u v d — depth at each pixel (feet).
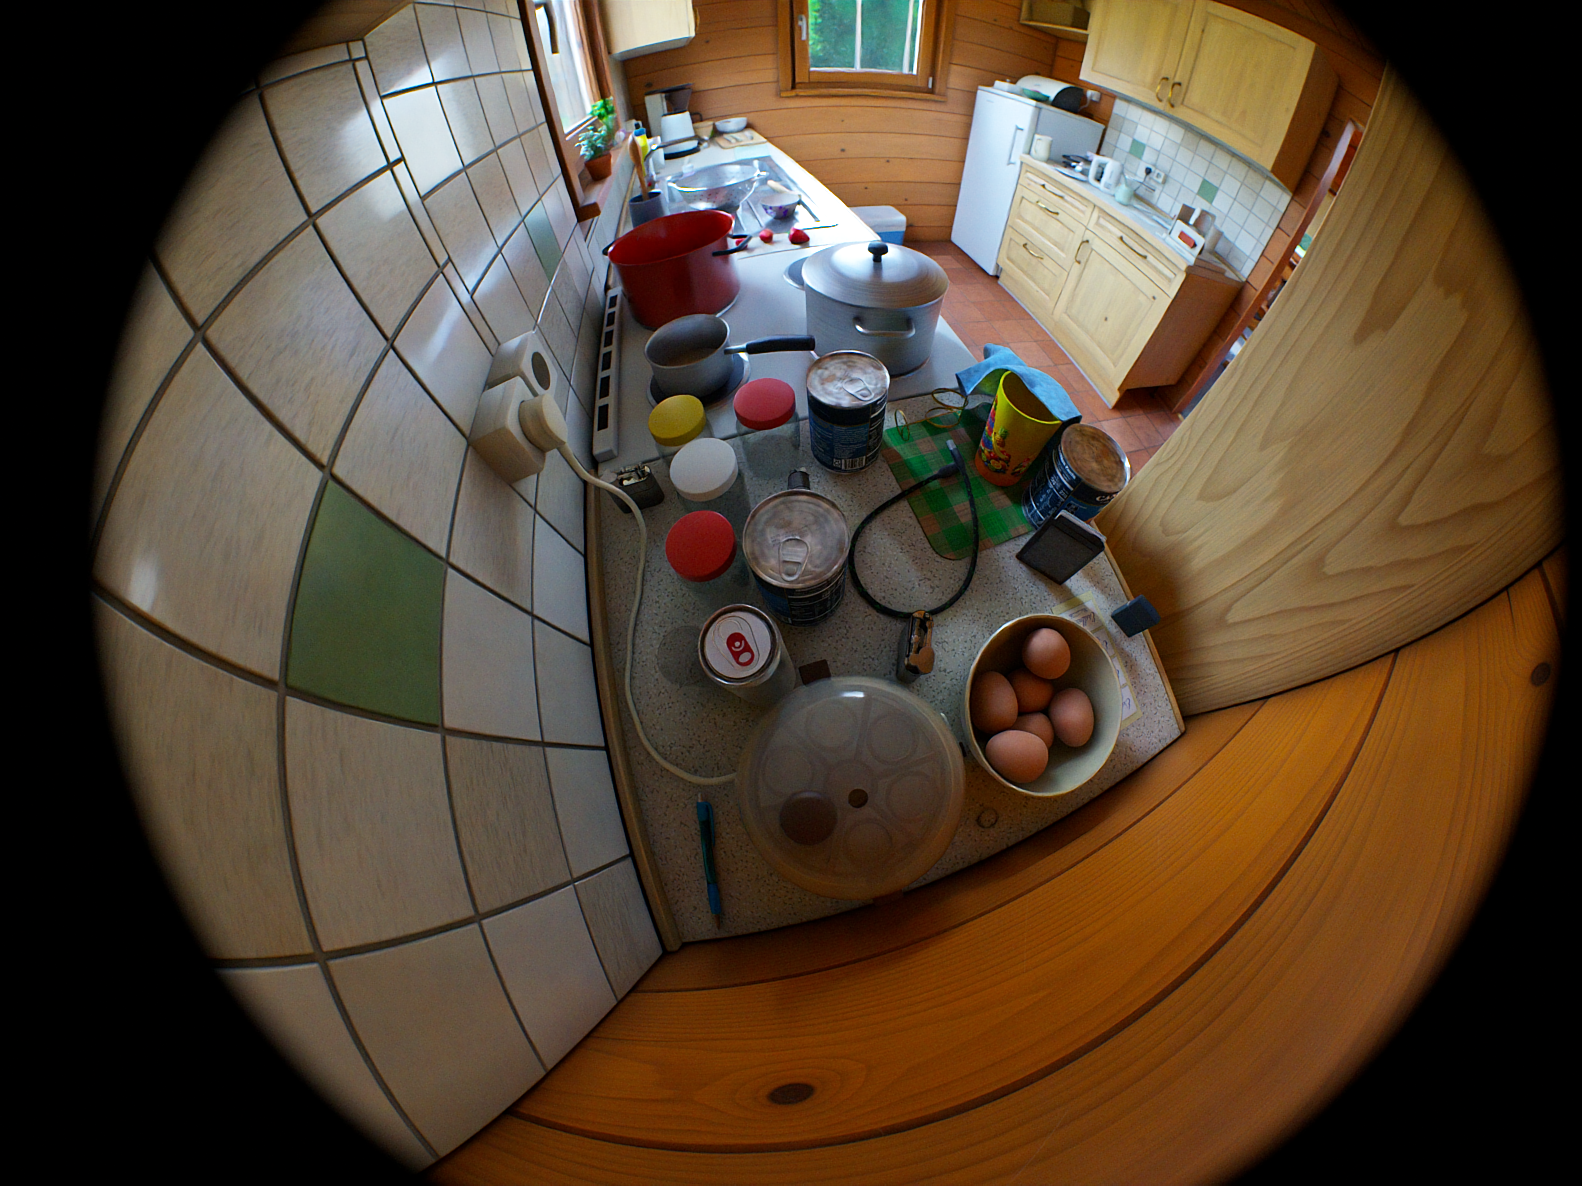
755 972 0.707
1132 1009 0.237
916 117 5.364
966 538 1.511
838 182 6.499
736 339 2.006
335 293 0.289
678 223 2.005
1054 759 1.100
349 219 0.259
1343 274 0.338
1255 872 0.322
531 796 0.679
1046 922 0.579
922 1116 0.191
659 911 0.903
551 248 1.348
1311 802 0.342
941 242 8.282
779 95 4.548
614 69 2.586
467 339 0.765
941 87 4.726
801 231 2.448
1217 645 1.144
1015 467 1.481
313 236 0.187
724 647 0.870
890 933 0.787
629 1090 0.246
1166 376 5.426
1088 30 2.336
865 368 1.386
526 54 0.682
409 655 0.475
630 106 3.828
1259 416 0.803
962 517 1.548
